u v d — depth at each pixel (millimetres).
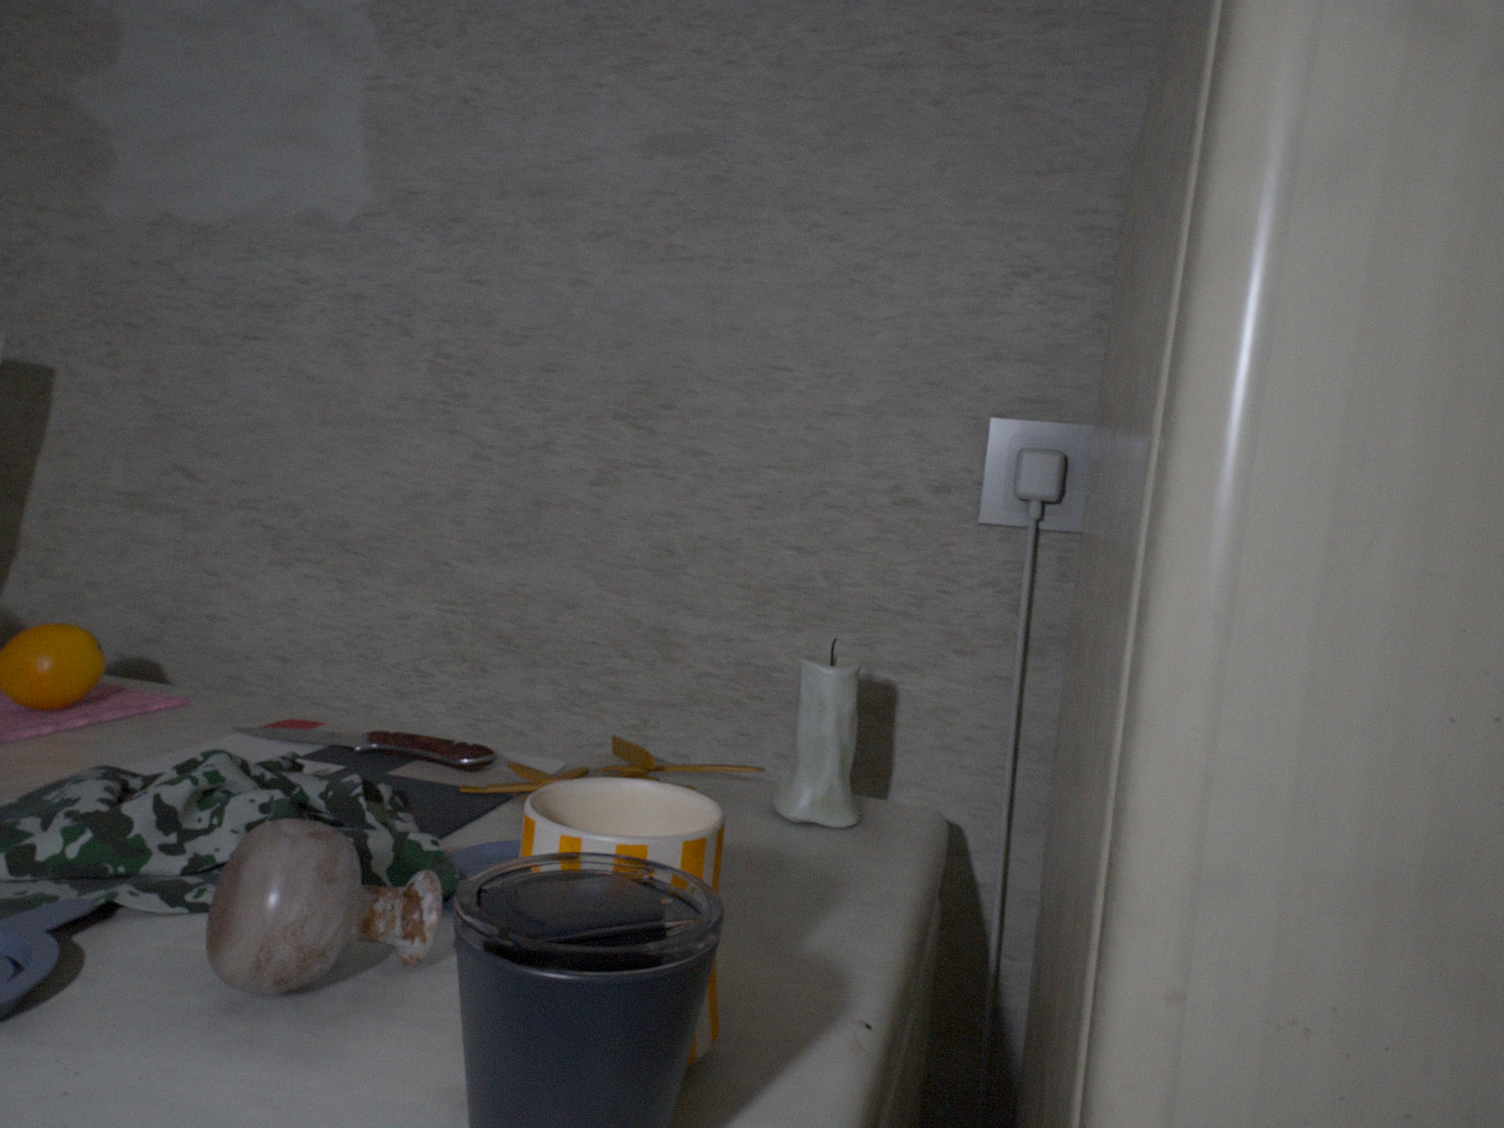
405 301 1058
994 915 929
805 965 572
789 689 987
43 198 1147
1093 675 510
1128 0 894
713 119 978
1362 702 295
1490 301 284
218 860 601
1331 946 300
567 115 1010
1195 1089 310
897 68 938
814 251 962
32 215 1151
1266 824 302
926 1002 807
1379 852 296
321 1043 460
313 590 1097
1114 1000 324
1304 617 297
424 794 777
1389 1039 298
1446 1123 296
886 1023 536
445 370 1052
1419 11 285
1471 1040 294
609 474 1018
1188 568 308
